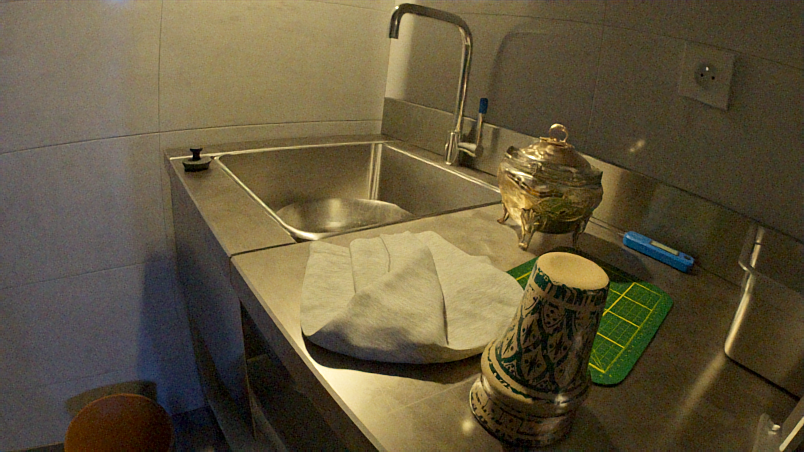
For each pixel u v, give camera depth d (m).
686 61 0.479
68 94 0.647
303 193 0.928
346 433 0.256
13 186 0.627
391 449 0.222
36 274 0.710
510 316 0.335
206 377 0.984
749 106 0.422
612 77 0.606
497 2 0.767
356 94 1.064
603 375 0.287
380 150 0.996
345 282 0.388
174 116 0.808
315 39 0.937
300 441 0.928
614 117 0.619
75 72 0.640
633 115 0.589
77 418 0.759
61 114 0.651
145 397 0.884
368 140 1.017
